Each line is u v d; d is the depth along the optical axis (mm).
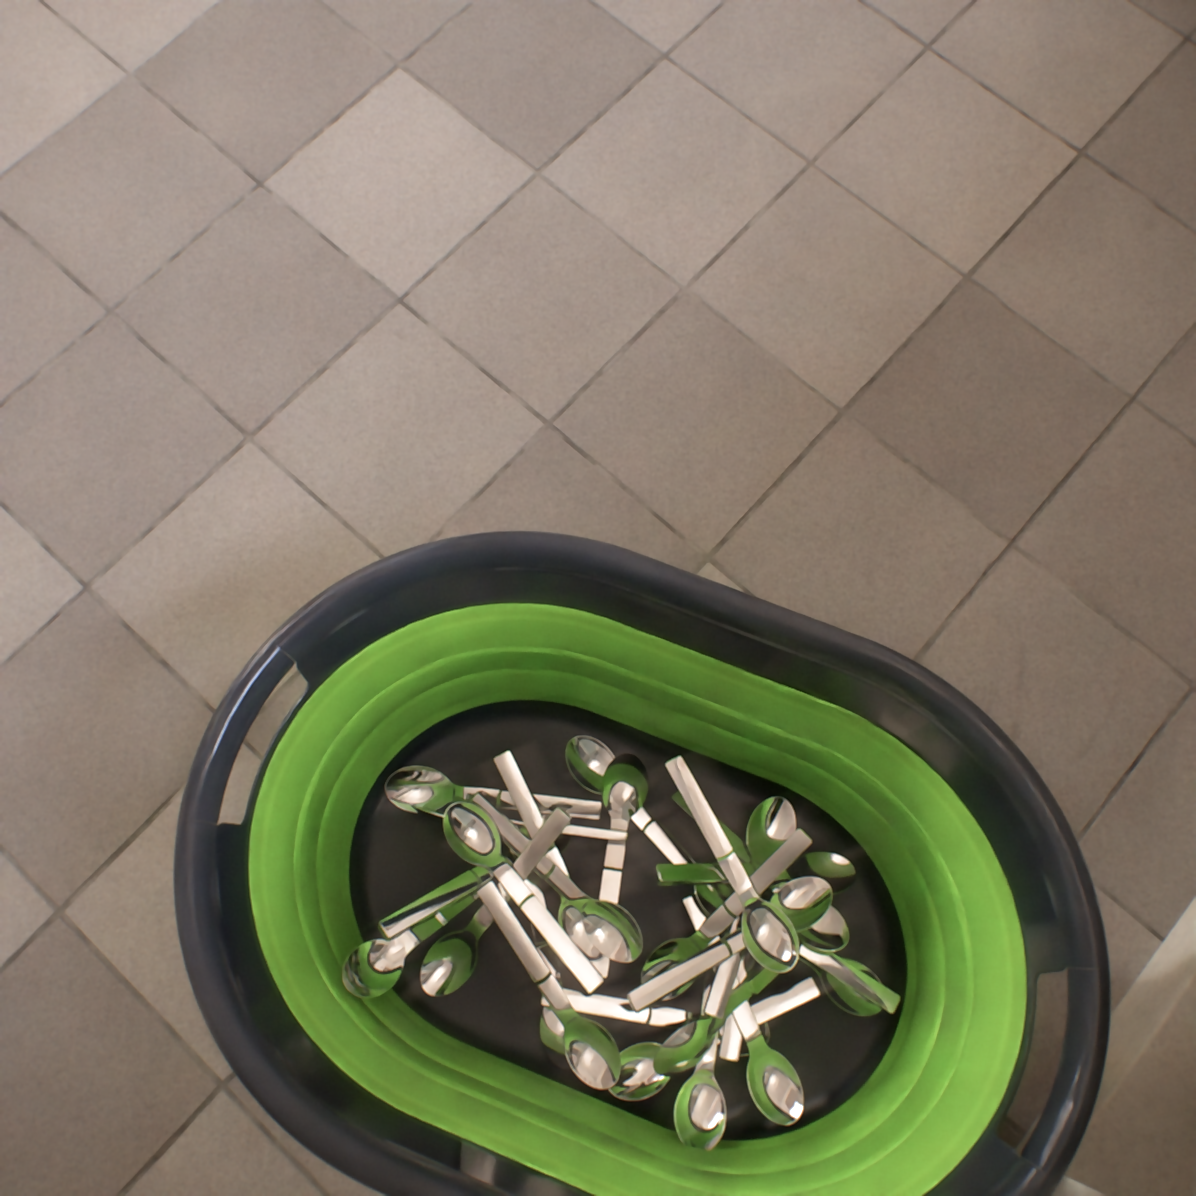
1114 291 1156
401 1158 678
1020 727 1023
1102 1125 845
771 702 848
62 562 1060
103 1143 916
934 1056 845
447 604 834
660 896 974
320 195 1179
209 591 1052
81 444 1094
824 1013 947
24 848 983
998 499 1088
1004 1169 693
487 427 1104
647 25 1248
